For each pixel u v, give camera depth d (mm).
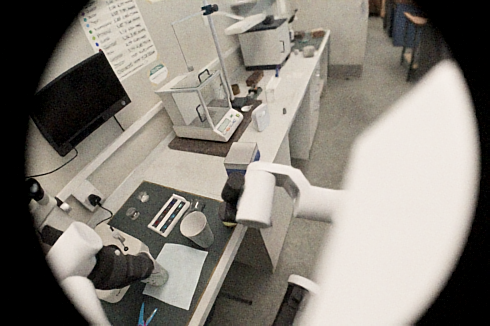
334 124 2303
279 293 1213
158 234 693
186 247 636
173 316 492
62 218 424
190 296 524
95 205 722
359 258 61
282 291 1218
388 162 80
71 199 683
